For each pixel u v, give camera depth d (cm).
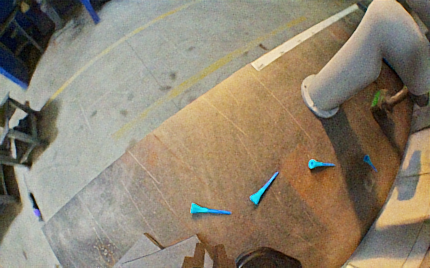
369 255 26.2
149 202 31.7
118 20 166.3
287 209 31.4
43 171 113.8
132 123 128.4
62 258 25.5
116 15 170.0
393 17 10.3
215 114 37.1
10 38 107.7
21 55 137.5
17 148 101.2
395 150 34.6
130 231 29.7
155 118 129.7
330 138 35.7
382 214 34.0
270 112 37.3
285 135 35.9
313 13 176.3
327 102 33.2
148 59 146.2
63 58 152.3
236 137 35.7
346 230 29.0
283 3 178.2
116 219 30.3
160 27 159.0
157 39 153.6
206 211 30.5
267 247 28.8
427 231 11.7
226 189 32.7
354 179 32.7
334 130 36.3
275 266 26.7
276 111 37.4
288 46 43.2
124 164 33.8
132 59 146.6
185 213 31.2
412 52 10.2
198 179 33.2
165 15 165.2
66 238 27.6
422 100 17.4
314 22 169.6
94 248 27.7
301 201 31.8
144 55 147.7
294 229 30.0
